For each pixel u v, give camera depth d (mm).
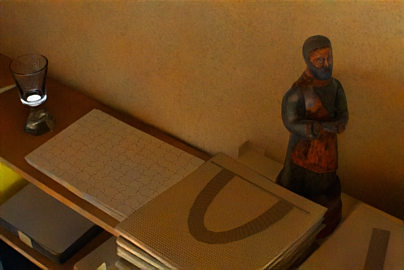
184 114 1306
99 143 1313
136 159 1276
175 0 1172
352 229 911
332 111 933
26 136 1359
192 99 1270
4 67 1571
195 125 1301
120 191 1205
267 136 1193
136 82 1351
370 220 926
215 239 860
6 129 1377
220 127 1259
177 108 1310
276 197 926
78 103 1452
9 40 1579
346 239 896
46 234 1462
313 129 895
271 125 1174
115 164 1264
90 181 1226
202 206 908
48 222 1492
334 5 974
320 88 903
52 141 1318
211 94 1231
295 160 970
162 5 1198
